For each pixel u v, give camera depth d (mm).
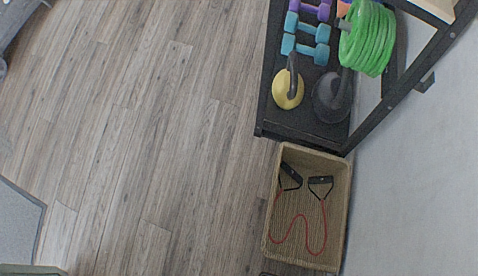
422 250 486
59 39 1397
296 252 1071
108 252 1073
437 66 554
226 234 1102
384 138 826
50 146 1208
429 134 556
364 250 790
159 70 1319
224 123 1238
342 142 1090
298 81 1034
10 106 1278
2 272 594
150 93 1283
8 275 616
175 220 1118
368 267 730
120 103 1270
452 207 417
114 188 1153
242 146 1208
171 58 1338
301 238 1087
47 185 1151
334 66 1192
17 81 1325
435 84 557
